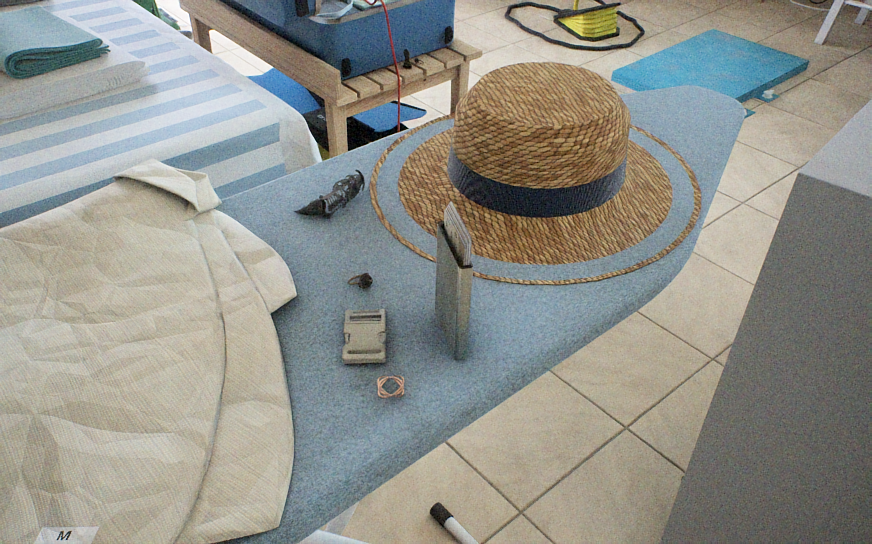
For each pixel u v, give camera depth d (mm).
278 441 558
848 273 938
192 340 621
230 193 1724
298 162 1838
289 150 1809
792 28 3544
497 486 1580
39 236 688
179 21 3455
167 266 688
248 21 2043
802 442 1098
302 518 516
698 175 863
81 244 689
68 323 628
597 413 1739
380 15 1914
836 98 3000
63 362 594
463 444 1661
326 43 1872
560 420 1720
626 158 814
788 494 1160
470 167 770
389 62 2008
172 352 610
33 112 1688
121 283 668
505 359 632
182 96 1770
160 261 692
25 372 580
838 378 1013
